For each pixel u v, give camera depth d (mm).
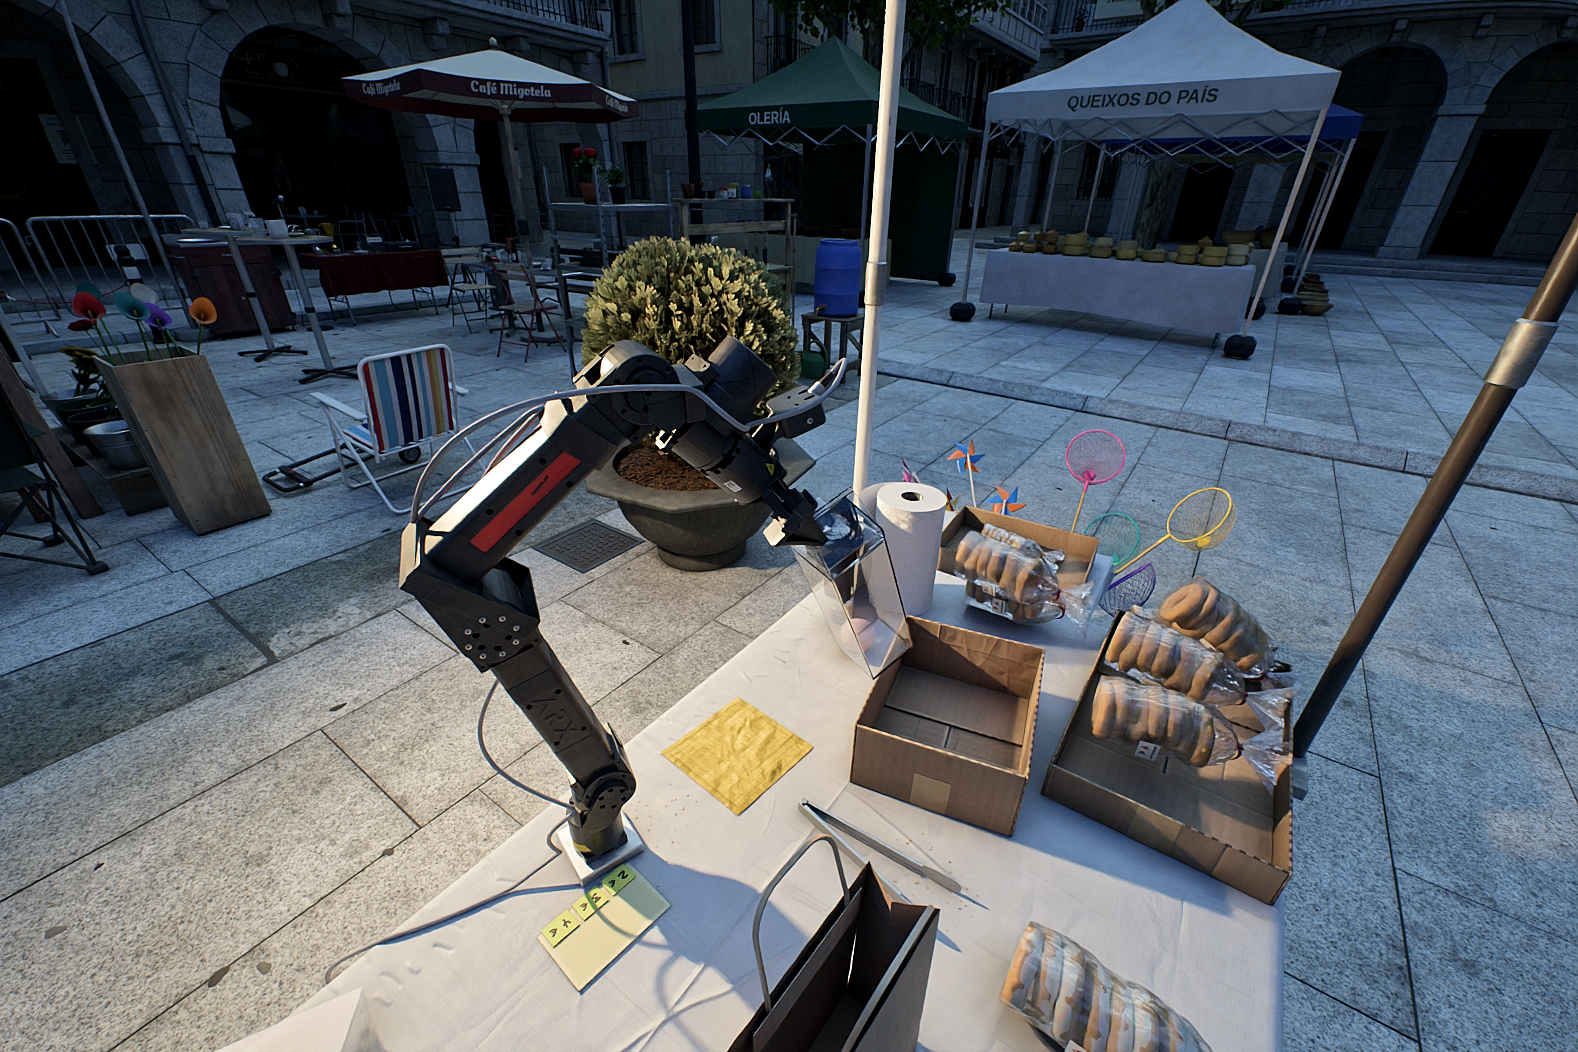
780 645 1143
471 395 5008
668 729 961
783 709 1003
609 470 2580
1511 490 3733
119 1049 1224
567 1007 632
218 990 1318
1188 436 4501
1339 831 1700
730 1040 610
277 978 1339
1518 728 2050
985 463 3963
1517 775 1881
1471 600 2707
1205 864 763
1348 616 2582
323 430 4254
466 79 4853
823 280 5202
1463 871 1607
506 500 524
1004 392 5257
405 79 4858
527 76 5128
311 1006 629
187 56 7791
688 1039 610
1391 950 1433
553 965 666
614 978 656
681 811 835
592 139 12713
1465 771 1890
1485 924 1489
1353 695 2168
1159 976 667
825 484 3631
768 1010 440
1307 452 4218
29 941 1393
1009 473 3831
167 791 1740
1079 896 742
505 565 620
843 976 620
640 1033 614
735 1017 627
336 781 1779
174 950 1385
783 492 629
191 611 2459
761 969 426
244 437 4112
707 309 2157
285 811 1691
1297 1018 1309
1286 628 2501
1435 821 1735
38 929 1416
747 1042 448
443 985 647
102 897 1483
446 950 677
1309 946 1436
